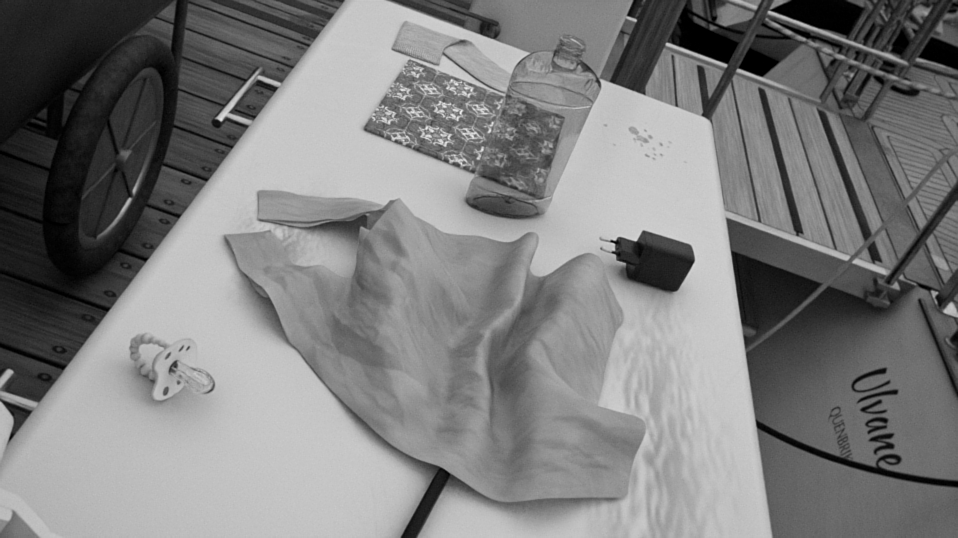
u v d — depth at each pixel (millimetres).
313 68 1082
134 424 623
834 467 2235
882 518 2033
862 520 2071
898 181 2919
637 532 679
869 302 2409
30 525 394
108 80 1346
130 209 1643
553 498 680
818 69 3630
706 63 3233
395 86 1098
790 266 2422
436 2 2949
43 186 1717
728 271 1004
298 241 825
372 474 649
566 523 666
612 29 1761
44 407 616
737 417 814
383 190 928
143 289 723
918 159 3116
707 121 1301
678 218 1059
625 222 1018
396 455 669
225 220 818
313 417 673
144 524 568
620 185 1080
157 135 1644
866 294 2414
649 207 1059
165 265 751
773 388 2597
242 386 676
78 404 622
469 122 1083
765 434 2499
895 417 2190
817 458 2297
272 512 601
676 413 795
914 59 3047
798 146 2902
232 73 2235
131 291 721
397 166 970
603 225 999
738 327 928
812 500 2221
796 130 2999
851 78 3561
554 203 1005
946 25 5533
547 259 918
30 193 1692
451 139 1039
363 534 609
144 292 721
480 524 643
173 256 763
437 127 1051
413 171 972
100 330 682
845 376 2408
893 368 2297
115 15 1524
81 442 600
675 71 3090
